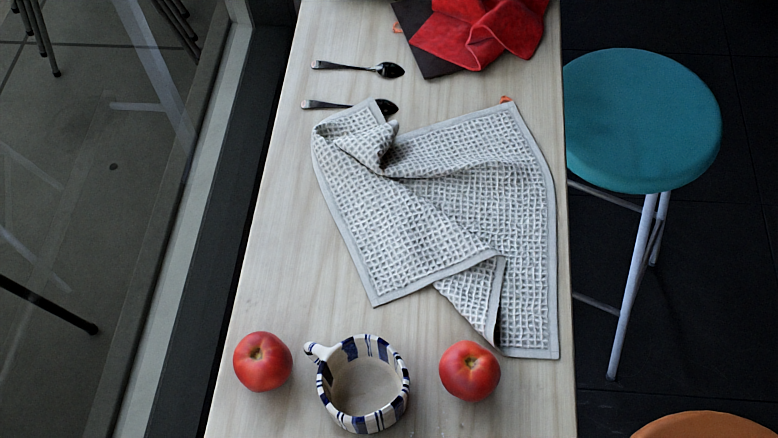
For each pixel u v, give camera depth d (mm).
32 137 2347
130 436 1374
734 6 2545
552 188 911
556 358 795
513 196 907
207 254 1524
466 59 1019
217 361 1421
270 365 748
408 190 898
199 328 1436
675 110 1333
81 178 2254
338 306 839
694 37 2474
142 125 2357
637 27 2508
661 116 1328
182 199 1653
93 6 2661
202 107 1770
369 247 876
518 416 766
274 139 971
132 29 2591
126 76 2473
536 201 902
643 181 1263
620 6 2565
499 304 831
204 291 1478
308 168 944
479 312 813
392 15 1086
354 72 1029
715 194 2142
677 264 2026
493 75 1017
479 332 806
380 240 878
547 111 979
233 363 764
